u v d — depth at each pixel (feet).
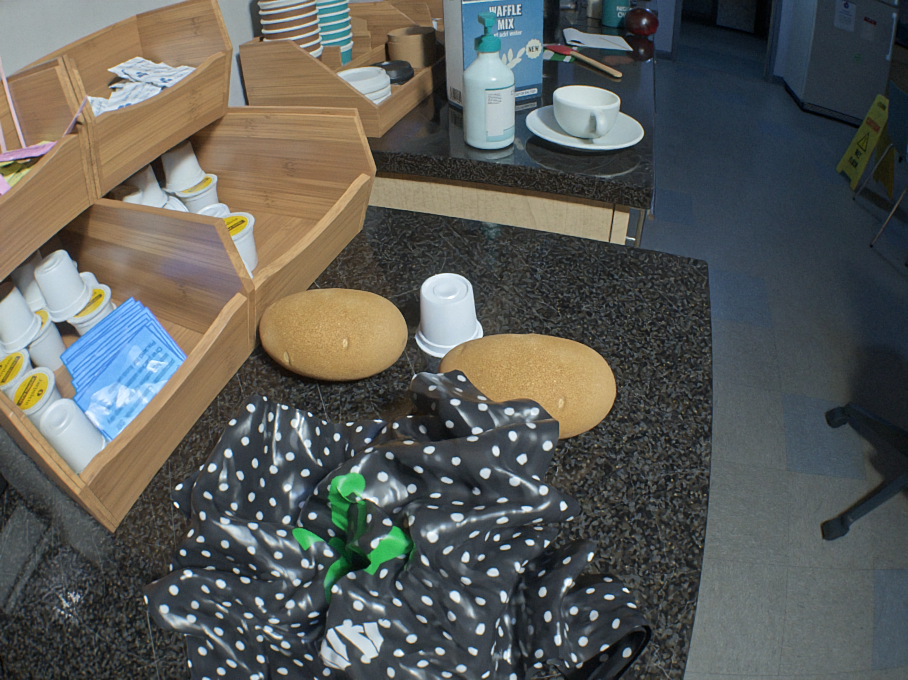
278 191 1.728
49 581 0.750
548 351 1.007
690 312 1.364
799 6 11.202
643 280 1.477
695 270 1.507
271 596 0.705
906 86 10.204
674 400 1.138
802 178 8.529
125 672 0.637
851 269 6.301
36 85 0.957
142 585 0.794
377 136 2.333
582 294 1.439
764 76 13.943
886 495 3.165
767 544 3.507
